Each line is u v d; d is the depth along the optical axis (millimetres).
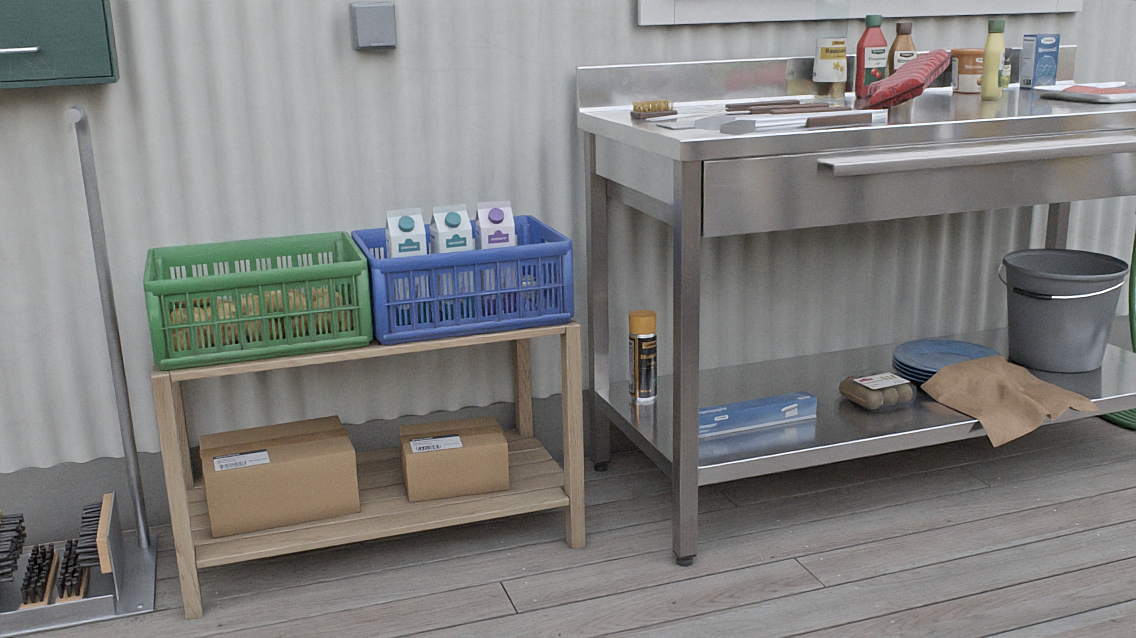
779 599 2123
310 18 2320
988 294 3090
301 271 2013
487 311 2195
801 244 2851
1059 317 2619
